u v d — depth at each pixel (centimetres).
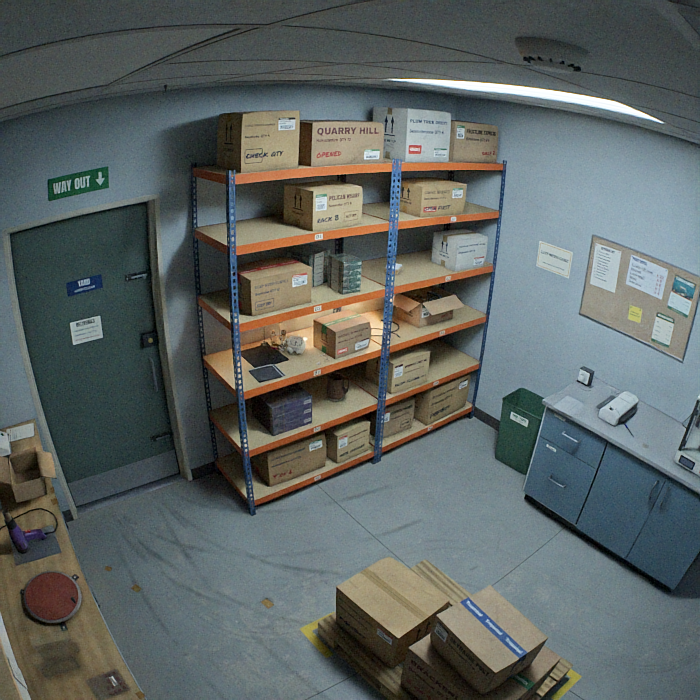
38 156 224.3
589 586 291.4
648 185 285.1
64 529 203.7
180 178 287.5
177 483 373.3
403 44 90.3
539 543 331.5
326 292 335.1
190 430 362.2
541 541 333.1
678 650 226.0
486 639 182.6
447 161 339.5
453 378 430.1
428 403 427.2
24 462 232.2
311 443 366.8
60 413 301.6
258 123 250.4
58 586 169.9
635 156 285.6
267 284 294.8
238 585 293.1
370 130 294.3
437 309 389.7
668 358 306.7
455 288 454.5
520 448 394.0
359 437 391.5
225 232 294.1
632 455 282.6
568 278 359.9
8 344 253.6
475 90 248.3
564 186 339.6
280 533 337.4
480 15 51.8
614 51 54.7
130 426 340.4
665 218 282.4
